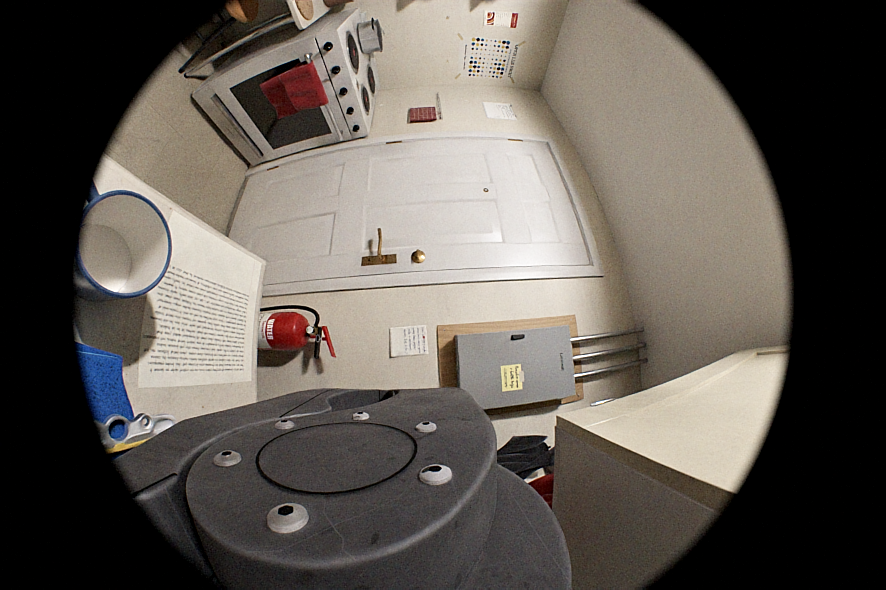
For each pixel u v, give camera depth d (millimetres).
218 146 809
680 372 531
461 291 851
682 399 201
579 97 854
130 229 97
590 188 969
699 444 93
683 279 529
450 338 800
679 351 546
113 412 51
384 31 814
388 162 1033
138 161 387
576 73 793
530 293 841
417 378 778
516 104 1156
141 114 321
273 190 1033
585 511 169
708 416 130
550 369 682
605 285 840
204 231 214
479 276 848
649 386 679
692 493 64
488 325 807
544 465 482
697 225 443
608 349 774
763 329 238
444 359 783
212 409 205
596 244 888
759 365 162
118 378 60
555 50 862
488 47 931
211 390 211
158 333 146
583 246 888
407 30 822
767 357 168
